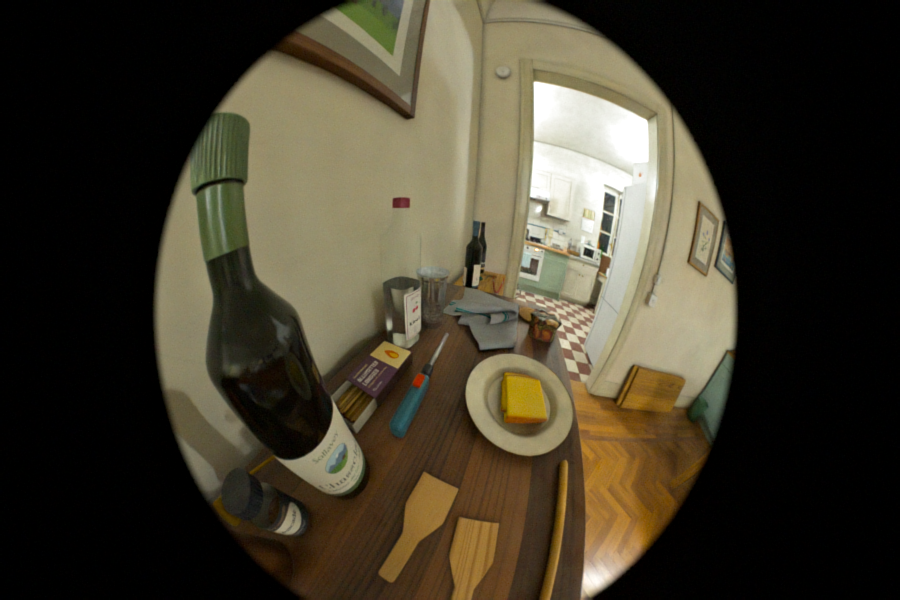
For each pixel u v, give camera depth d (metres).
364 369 0.279
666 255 0.573
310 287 0.228
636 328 0.871
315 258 0.226
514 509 0.129
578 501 0.115
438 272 0.446
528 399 0.244
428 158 0.449
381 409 0.246
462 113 0.563
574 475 0.148
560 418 0.217
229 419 0.093
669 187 0.384
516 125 0.749
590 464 0.700
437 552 0.091
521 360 0.335
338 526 0.094
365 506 0.123
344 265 0.290
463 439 0.217
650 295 0.715
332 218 0.235
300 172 0.151
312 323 0.244
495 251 1.167
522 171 0.867
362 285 0.350
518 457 0.189
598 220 2.530
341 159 0.206
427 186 0.494
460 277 1.021
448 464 0.185
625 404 0.983
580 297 2.945
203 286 0.067
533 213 3.102
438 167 0.522
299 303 0.213
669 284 0.614
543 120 1.669
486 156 0.919
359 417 0.206
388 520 0.116
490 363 0.326
